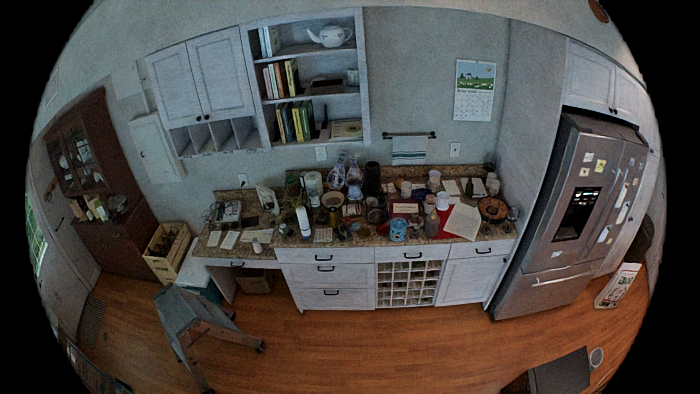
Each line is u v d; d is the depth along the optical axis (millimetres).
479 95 1763
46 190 1785
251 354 2127
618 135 998
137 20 894
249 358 2098
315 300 2242
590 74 973
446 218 1858
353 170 2045
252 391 1867
